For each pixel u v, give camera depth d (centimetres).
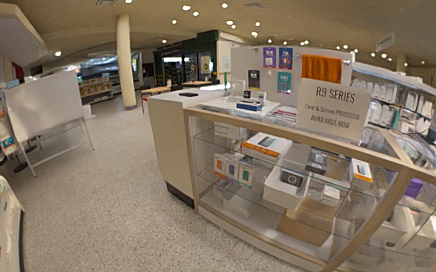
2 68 127.2
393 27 205.1
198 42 810.0
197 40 808.6
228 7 418.0
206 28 695.9
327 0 249.3
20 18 74.9
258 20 539.9
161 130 120.4
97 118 437.4
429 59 201.6
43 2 119.1
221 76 864.0
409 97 65.7
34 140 287.5
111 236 101.6
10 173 139.7
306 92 56.1
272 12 429.6
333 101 50.8
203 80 953.5
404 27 164.1
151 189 160.5
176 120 103.3
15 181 127.0
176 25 604.2
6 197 63.3
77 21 291.5
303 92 56.9
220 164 108.4
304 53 76.0
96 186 156.6
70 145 257.8
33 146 243.2
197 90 138.3
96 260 78.1
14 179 130.1
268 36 827.7
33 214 92.7
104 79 763.9
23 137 126.5
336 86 48.1
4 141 120.6
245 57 105.5
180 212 133.7
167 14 450.2
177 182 134.8
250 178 95.9
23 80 298.7
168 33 656.6
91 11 270.4
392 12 145.2
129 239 102.4
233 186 126.9
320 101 54.0
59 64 565.5
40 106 143.9
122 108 540.7
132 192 154.1
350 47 649.4
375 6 168.7
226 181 138.0
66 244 80.7
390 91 78.3
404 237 36.9
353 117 47.7
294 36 733.1
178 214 131.5
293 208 78.8
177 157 119.0
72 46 452.6
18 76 243.9
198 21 571.2
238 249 99.8
